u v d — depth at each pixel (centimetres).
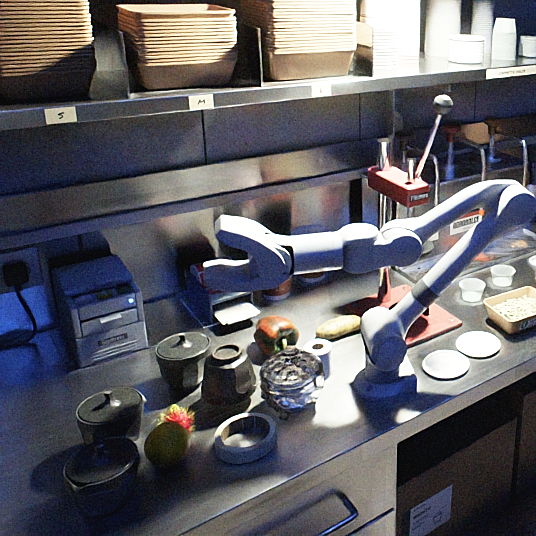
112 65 112.7
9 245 125.4
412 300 119.8
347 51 135.4
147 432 108.9
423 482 154.9
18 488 96.5
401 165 169.0
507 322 140.6
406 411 117.6
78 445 105.2
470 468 166.3
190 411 114.3
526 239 191.1
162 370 117.3
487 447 169.0
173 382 117.1
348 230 112.0
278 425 112.3
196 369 117.6
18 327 131.3
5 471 99.4
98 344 124.0
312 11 128.0
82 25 104.3
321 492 108.0
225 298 140.1
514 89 210.7
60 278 126.5
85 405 102.3
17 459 101.7
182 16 113.3
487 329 144.8
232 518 96.0
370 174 141.5
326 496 109.0
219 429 107.1
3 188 125.6
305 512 106.8
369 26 136.5
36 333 133.4
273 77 128.2
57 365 124.1
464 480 165.8
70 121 103.1
